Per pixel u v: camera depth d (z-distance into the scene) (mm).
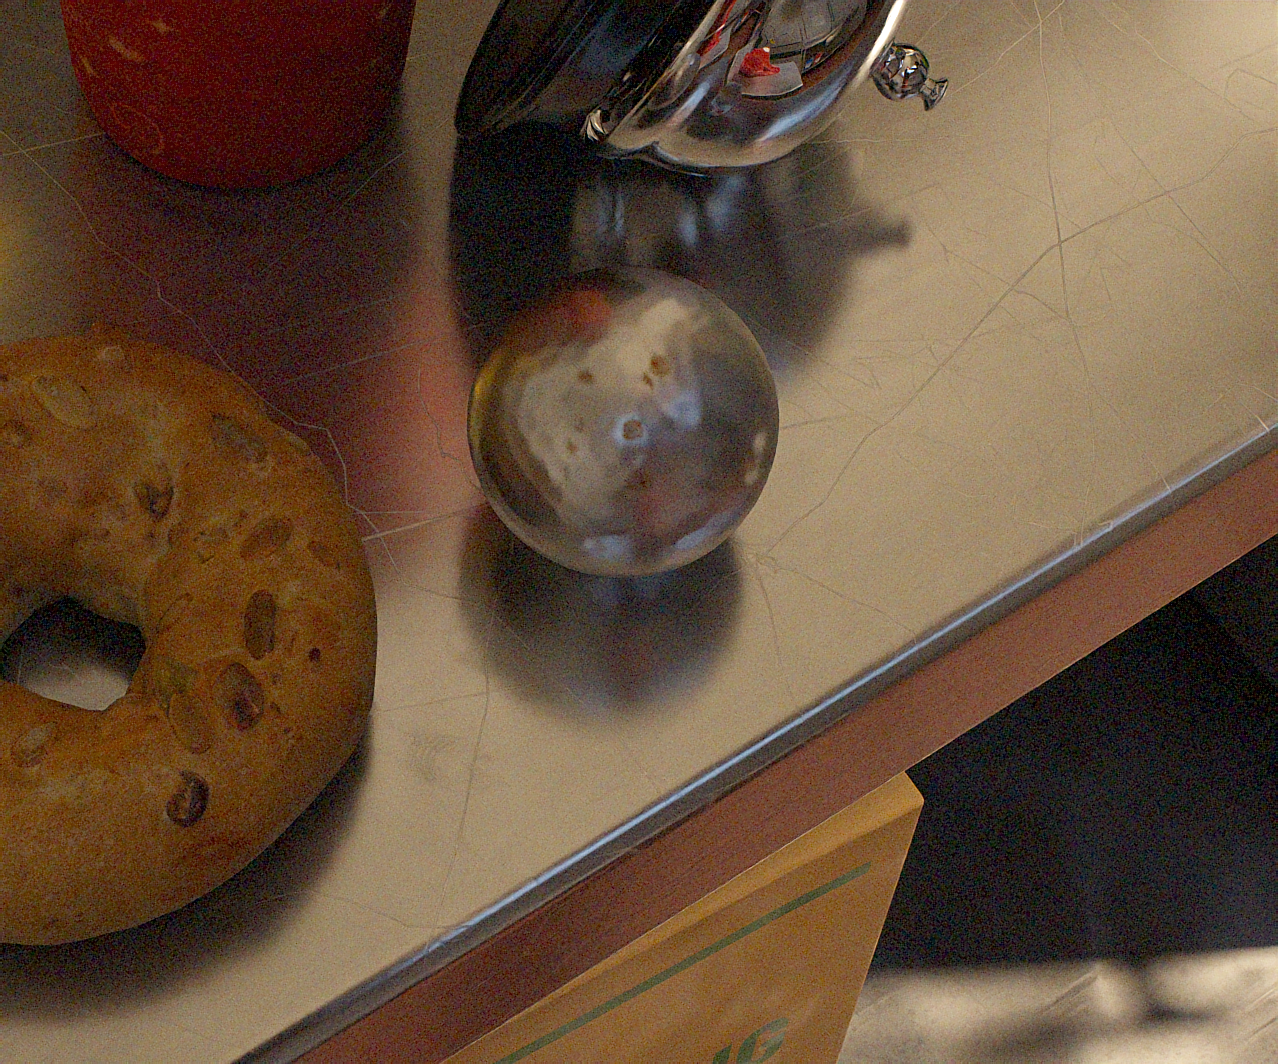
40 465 457
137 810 433
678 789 467
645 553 458
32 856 432
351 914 457
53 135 515
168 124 495
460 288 503
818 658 476
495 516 485
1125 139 520
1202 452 494
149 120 496
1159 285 507
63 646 474
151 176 512
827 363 499
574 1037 931
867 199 513
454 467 489
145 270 504
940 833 1177
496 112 475
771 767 473
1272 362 502
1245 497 507
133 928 455
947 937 1159
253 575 451
